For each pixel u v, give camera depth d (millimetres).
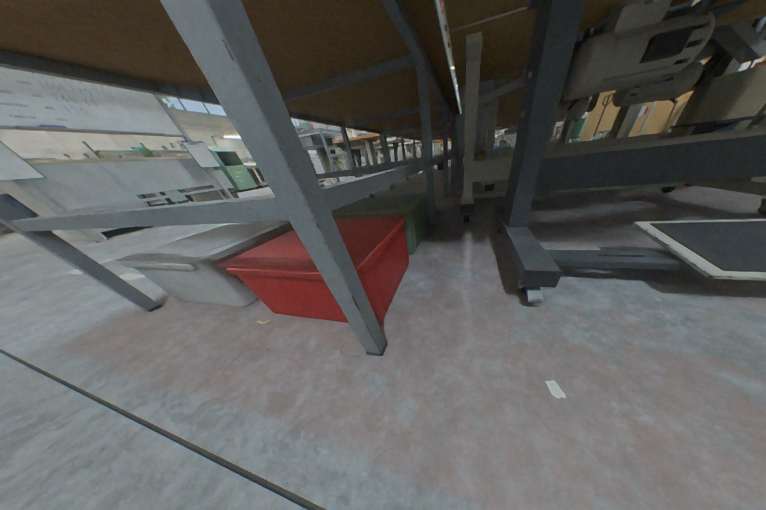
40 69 426
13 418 340
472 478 215
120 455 273
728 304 373
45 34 370
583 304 415
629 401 259
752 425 225
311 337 424
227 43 115
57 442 297
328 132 1810
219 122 5829
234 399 324
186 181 2200
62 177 1525
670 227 451
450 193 1712
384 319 446
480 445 238
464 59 725
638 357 307
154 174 1973
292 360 378
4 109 1301
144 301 577
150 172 1947
